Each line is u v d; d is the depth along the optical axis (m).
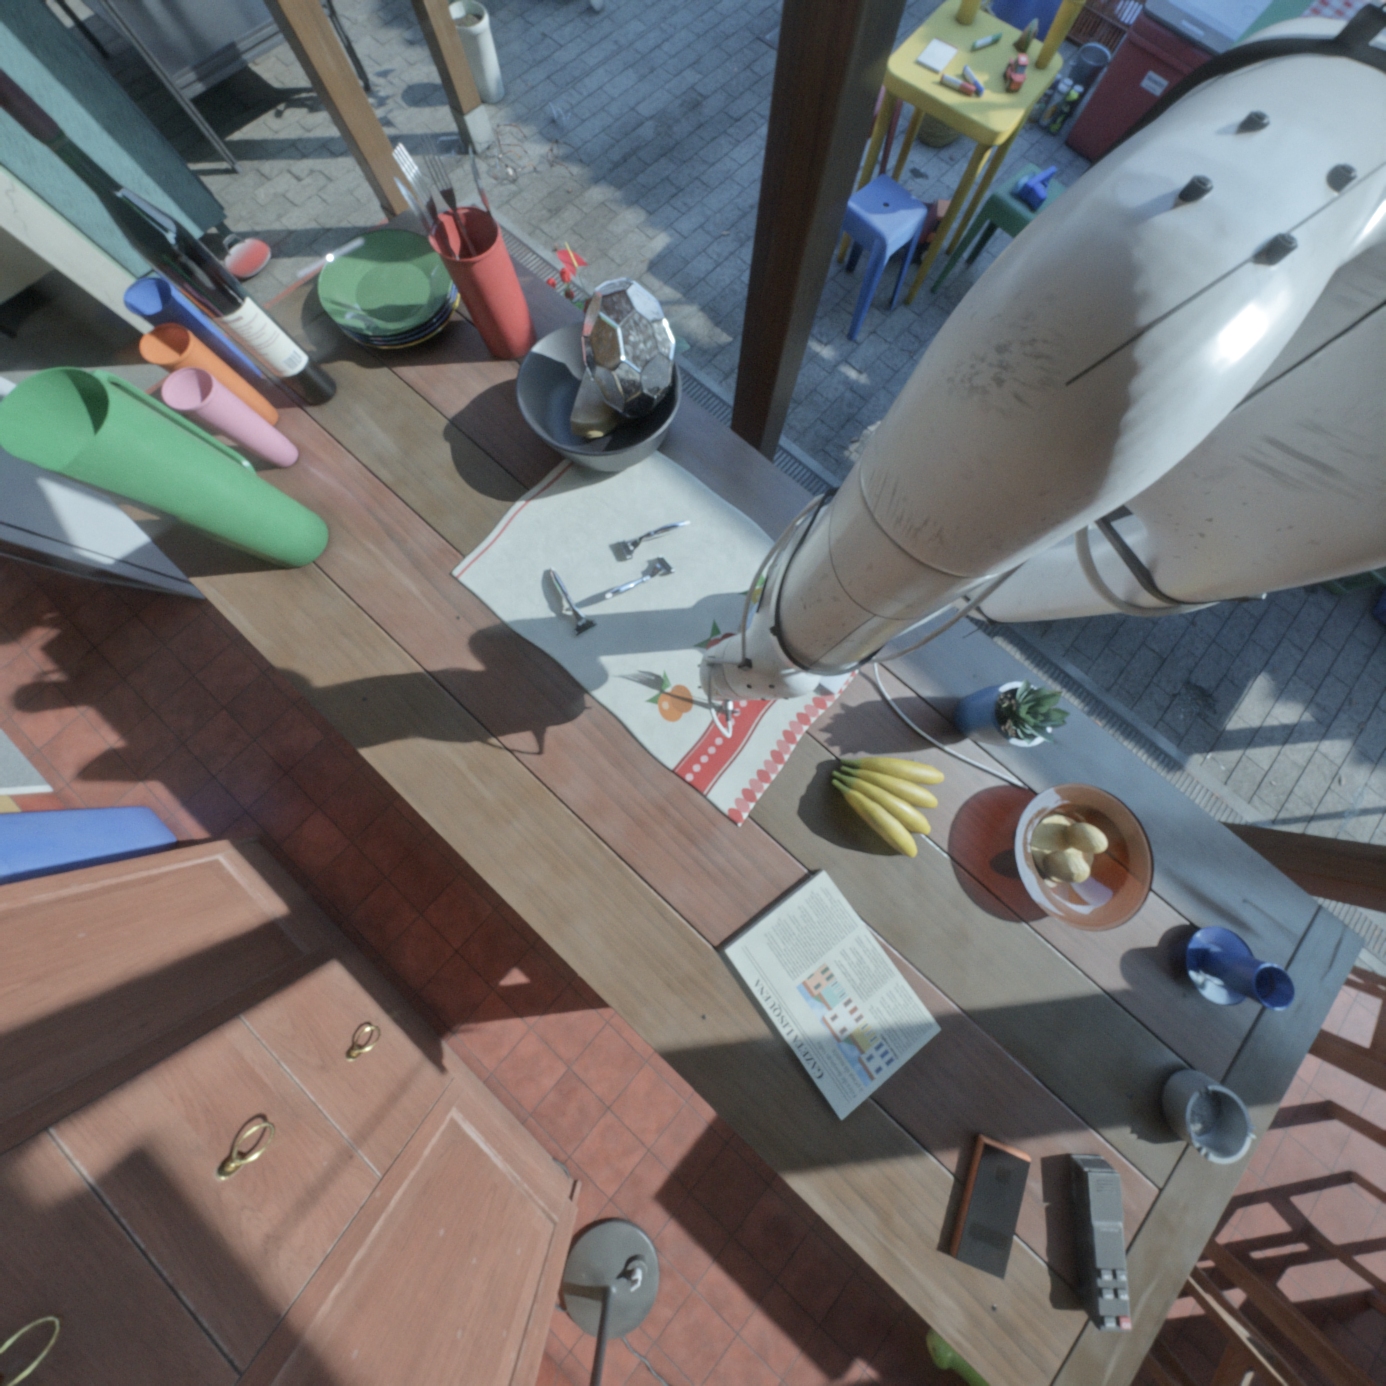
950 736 0.533
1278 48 0.072
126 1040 0.704
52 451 0.366
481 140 1.635
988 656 0.552
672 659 0.538
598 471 0.582
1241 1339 0.854
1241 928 0.501
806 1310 1.036
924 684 0.543
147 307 0.500
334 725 0.512
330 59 1.141
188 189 1.373
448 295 0.591
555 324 0.624
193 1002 0.803
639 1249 1.032
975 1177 0.440
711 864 0.497
